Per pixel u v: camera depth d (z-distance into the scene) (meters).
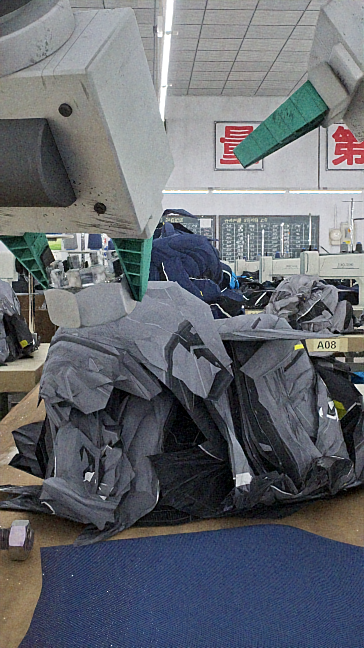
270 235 14.622
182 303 0.603
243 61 12.113
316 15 9.948
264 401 0.639
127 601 0.453
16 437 0.659
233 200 14.570
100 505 0.564
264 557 0.521
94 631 0.415
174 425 0.610
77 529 0.580
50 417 0.619
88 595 0.461
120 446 0.579
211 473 0.609
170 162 0.429
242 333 0.640
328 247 14.695
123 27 0.367
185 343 0.578
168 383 0.566
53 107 0.358
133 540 0.554
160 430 0.594
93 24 0.371
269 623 0.425
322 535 0.566
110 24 0.367
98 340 0.574
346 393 0.704
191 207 14.547
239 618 0.431
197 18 10.050
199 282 1.852
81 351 0.576
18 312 1.635
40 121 0.363
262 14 9.901
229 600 0.454
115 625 0.422
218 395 0.586
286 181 14.588
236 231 14.592
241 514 0.610
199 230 14.563
